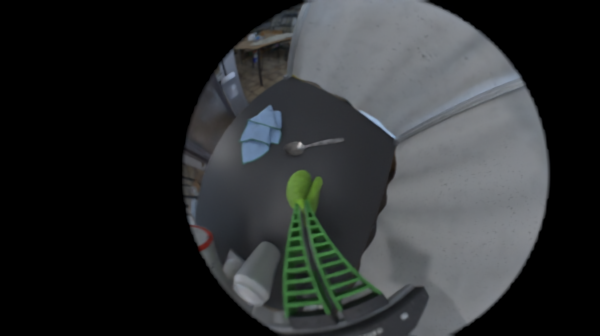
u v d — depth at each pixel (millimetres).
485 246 58
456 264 84
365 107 366
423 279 105
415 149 348
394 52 137
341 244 251
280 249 158
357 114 372
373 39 113
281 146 216
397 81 235
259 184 168
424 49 100
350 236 271
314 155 264
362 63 201
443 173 209
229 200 98
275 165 201
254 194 155
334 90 315
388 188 368
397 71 199
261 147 179
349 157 320
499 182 79
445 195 191
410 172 334
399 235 237
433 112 279
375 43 126
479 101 120
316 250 65
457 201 158
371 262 228
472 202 124
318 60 193
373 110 379
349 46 139
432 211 196
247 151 151
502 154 76
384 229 289
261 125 167
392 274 160
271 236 156
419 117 325
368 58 180
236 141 126
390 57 156
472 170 141
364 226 300
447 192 188
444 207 177
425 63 141
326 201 259
